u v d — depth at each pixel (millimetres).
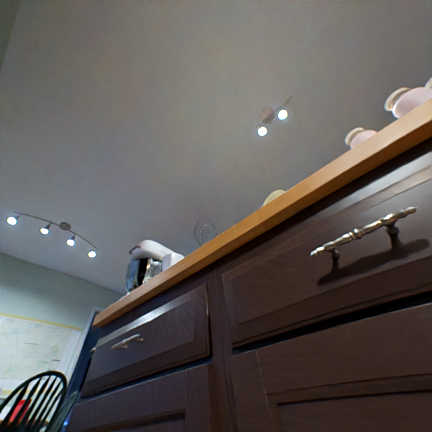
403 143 340
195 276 558
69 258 2911
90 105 1610
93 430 499
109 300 3471
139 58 1431
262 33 1382
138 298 657
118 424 452
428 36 1473
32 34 1341
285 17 1342
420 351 216
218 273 502
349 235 286
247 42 1407
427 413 201
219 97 1619
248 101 1651
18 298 2623
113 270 3177
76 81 1504
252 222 468
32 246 2693
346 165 374
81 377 4115
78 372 4309
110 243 2740
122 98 1587
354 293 278
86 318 3065
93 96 1570
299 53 1466
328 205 391
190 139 1837
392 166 348
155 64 1457
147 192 2207
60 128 1715
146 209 2370
